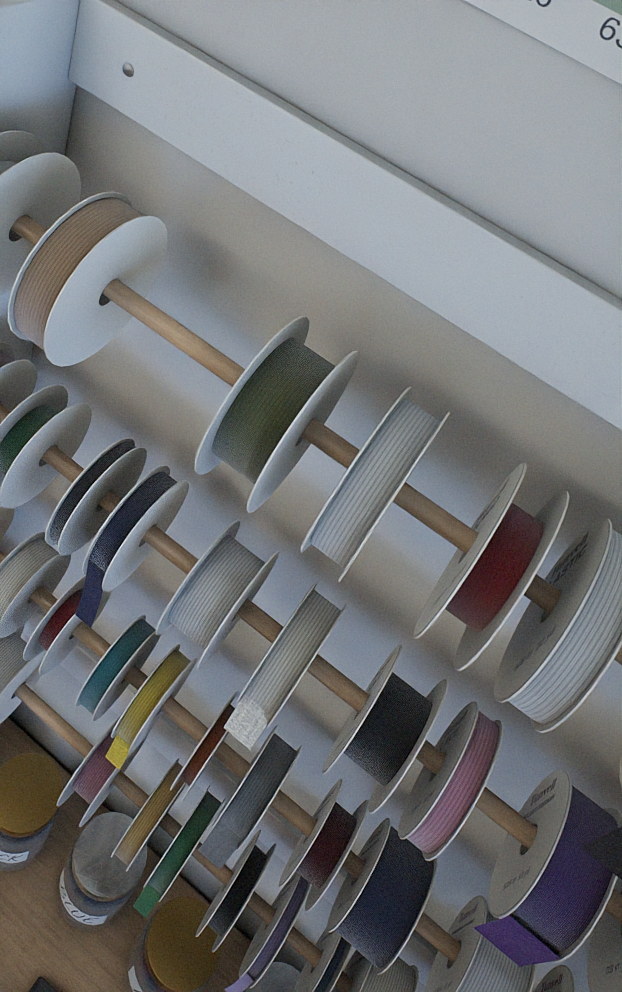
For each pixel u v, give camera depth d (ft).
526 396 1.512
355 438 1.776
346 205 1.493
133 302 1.499
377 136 1.448
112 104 1.683
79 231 1.423
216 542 1.706
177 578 2.361
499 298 1.412
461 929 1.927
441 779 1.536
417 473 1.726
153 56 1.578
